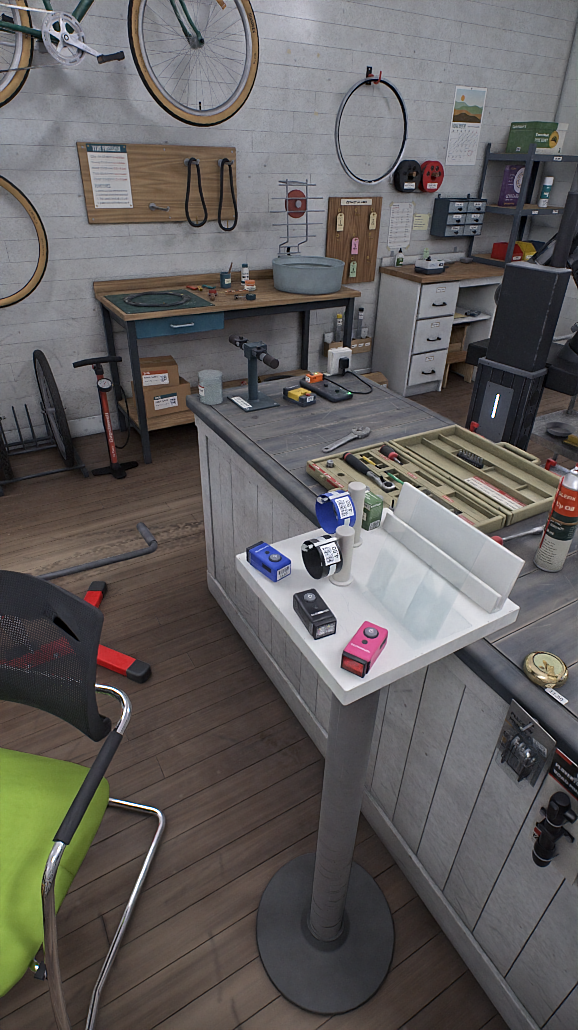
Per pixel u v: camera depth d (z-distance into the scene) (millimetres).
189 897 1411
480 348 2163
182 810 1597
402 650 660
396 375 4356
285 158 3469
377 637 641
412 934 1356
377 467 1458
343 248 3951
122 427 3712
